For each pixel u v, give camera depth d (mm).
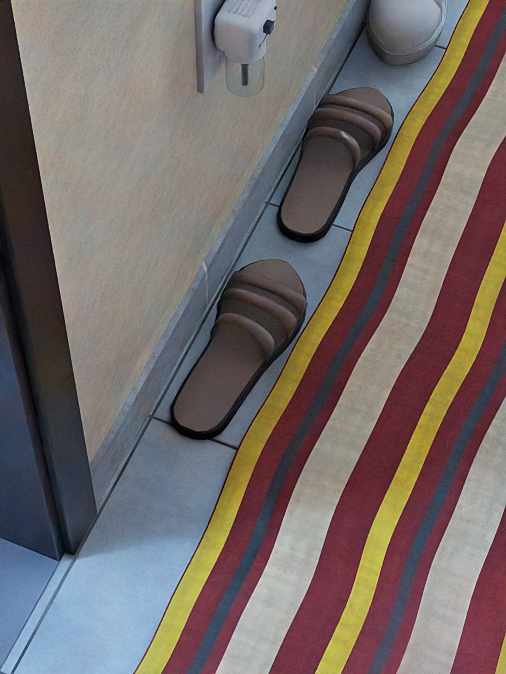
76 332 1397
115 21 1232
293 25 1735
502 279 1781
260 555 1582
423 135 1895
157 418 1683
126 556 1592
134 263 1487
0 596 1565
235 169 1711
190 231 1628
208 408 1671
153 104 1384
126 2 1241
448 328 1742
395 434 1666
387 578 1573
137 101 1342
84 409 1494
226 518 1605
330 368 1707
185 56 1422
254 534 1595
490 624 1545
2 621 1550
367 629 1542
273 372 1717
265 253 1808
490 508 1617
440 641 1535
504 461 1648
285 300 1750
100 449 1581
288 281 1765
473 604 1557
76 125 1229
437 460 1649
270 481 1629
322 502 1618
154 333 1630
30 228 1182
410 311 1752
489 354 1724
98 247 1375
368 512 1614
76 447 1474
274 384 1696
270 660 1522
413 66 1973
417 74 1966
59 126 1197
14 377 1298
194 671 1512
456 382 1703
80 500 1544
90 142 1270
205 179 1615
